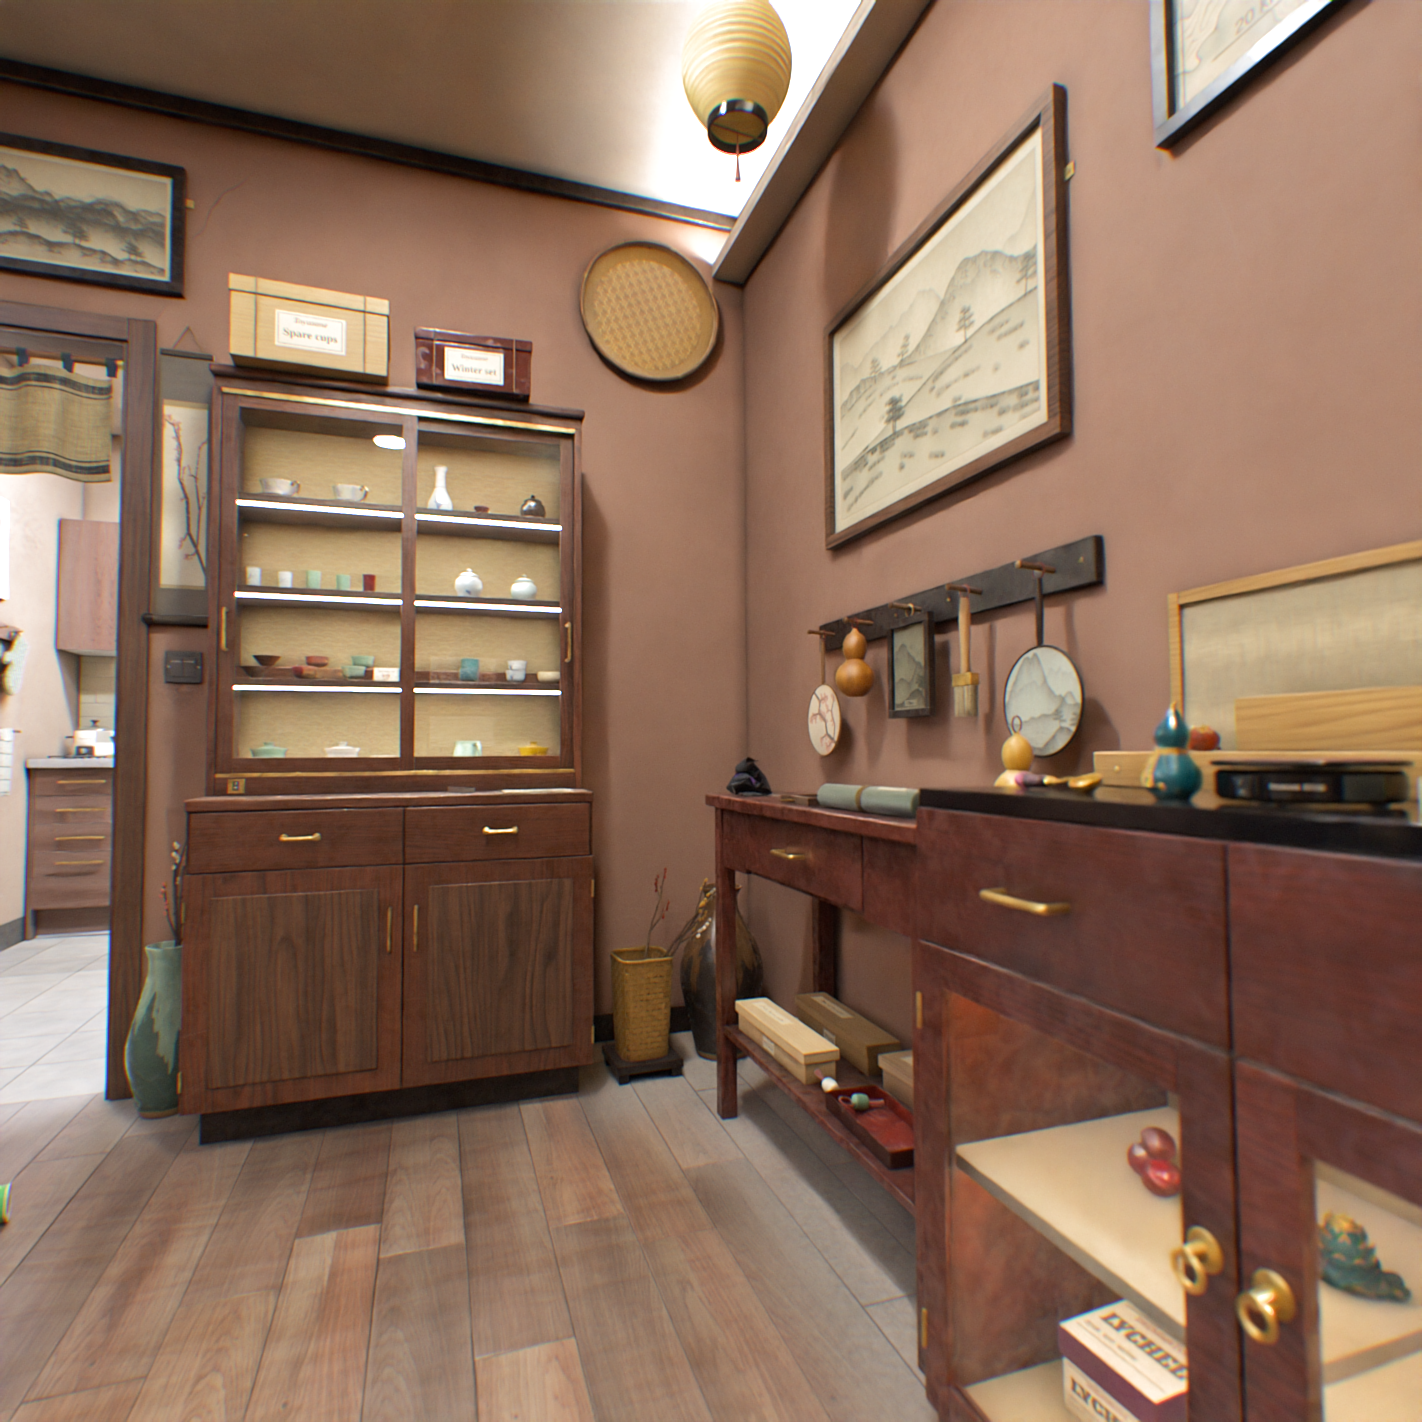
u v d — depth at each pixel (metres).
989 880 0.930
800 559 2.382
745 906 2.753
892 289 1.895
